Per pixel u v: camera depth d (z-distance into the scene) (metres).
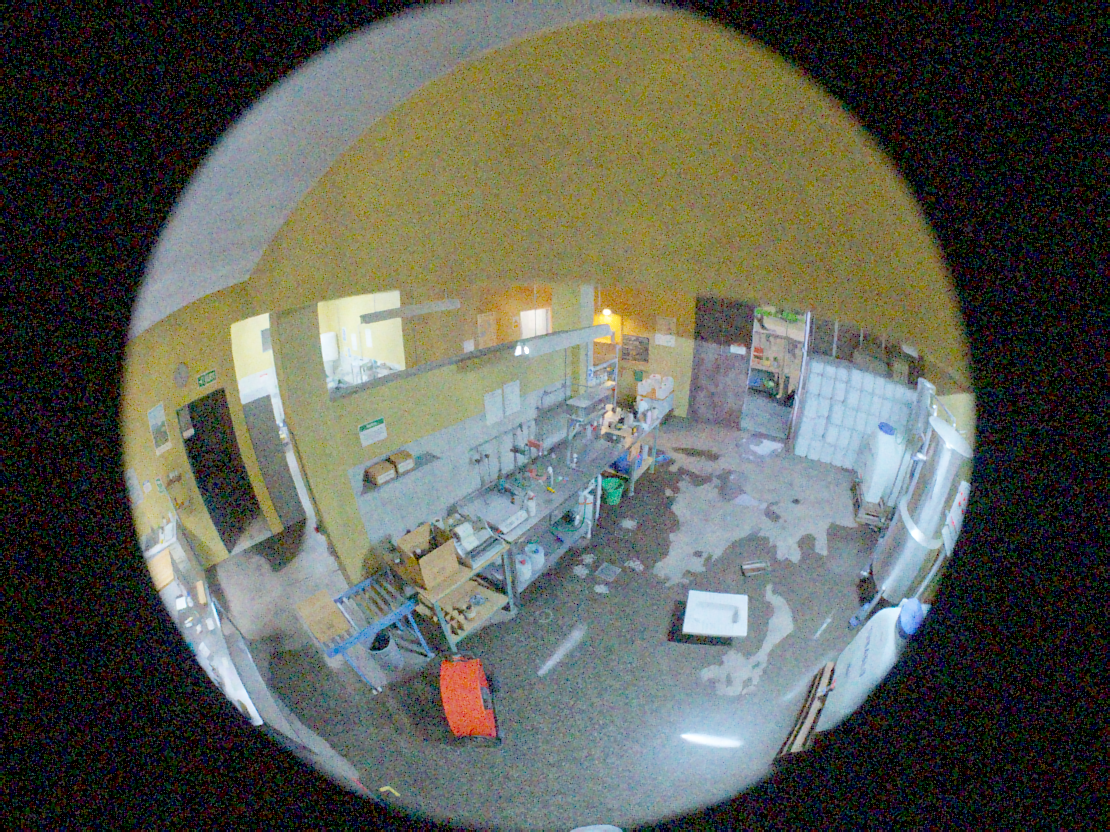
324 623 1.646
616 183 0.338
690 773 1.069
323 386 1.885
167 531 1.603
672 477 5.113
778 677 1.770
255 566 2.860
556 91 0.321
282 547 3.334
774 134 0.201
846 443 4.674
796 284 0.262
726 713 1.617
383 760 1.150
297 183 0.776
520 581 3.078
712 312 6.297
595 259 0.388
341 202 0.731
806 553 3.192
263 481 3.371
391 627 2.594
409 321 4.843
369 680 1.991
